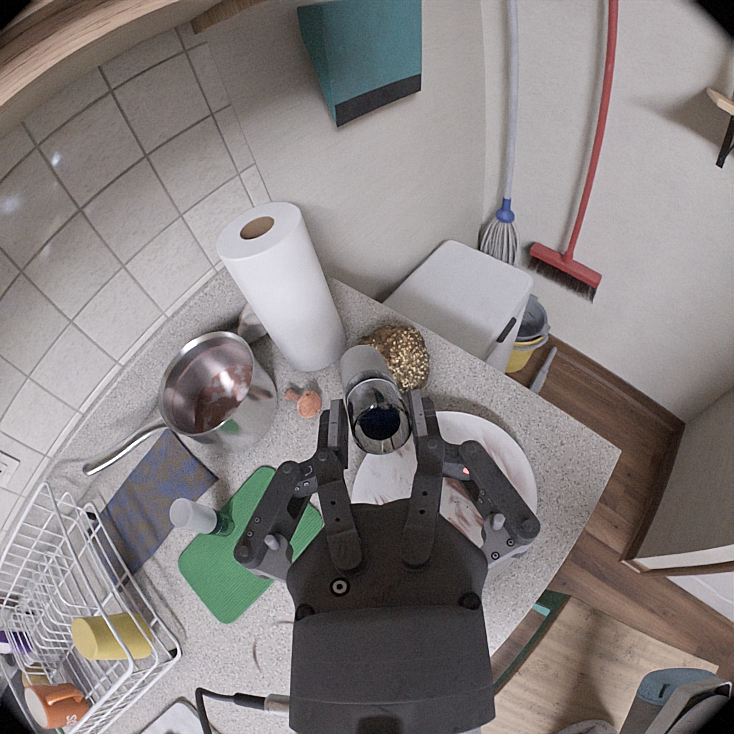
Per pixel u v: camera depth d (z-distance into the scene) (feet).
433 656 0.246
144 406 1.654
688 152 1.507
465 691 0.220
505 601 0.999
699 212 1.786
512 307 2.699
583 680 0.793
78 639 0.717
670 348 3.014
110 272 1.224
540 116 2.360
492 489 0.457
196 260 1.568
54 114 0.637
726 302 2.037
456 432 1.304
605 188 2.449
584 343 4.173
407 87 1.642
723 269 1.886
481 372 1.497
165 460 1.533
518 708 0.803
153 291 1.459
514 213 3.539
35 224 0.824
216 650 1.028
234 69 1.081
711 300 2.194
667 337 2.966
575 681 0.803
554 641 0.939
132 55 0.716
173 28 0.747
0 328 0.860
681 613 2.299
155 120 0.992
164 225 1.326
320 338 1.478
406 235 2.898
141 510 1.407
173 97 0.981
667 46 0.945
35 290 0.950
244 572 1.201
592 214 2.779
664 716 0.284
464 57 2.028
